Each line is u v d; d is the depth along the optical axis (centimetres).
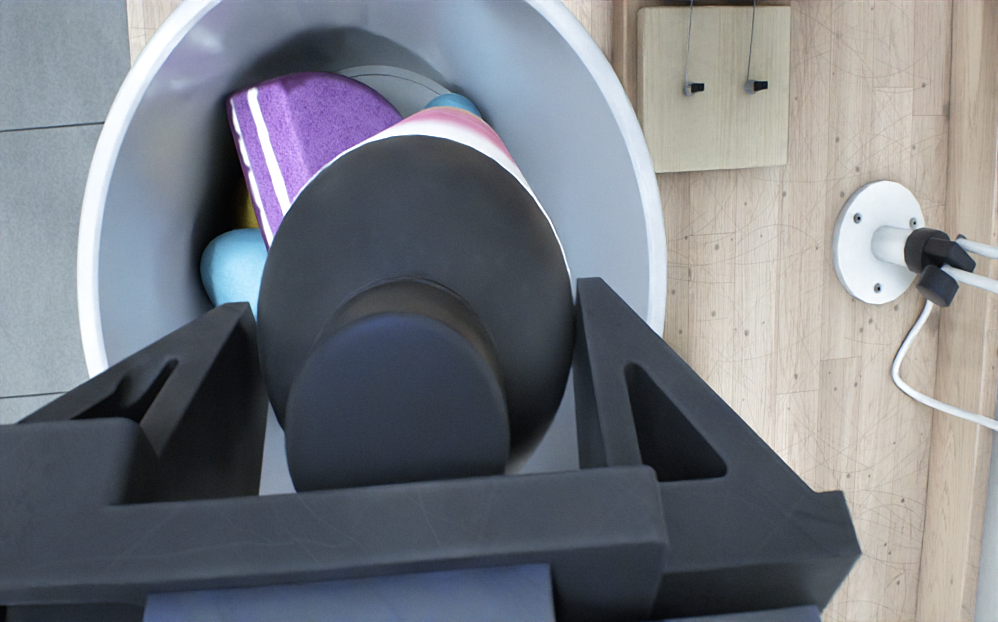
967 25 63.0
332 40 47.3
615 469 7.7
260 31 39.1
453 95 54.0
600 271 43.8
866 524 71.3
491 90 49.9
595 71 35.6
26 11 127.0
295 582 7.4
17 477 7.7
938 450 70.0
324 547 7.3
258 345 11.7
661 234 37.4
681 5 57.4
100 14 129.4
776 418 67.8
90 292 33.1
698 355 65.5
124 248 36.0
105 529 7.4
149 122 34.6
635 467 7.8
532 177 53.0
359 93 45.2
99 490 7.7
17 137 129.9
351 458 8.4
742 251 64.7
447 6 40.1
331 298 10.3
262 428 13.0
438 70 53.5
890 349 68.7
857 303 67.4
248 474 12.1
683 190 62.9
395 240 10.3
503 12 37.4
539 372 11.1
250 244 46.1
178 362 10.9
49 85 129.6
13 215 131.8
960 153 65.1
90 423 8.1
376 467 8.4
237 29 36.6
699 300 64.7
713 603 10.6
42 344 136.1
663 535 7.4
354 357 8.2
